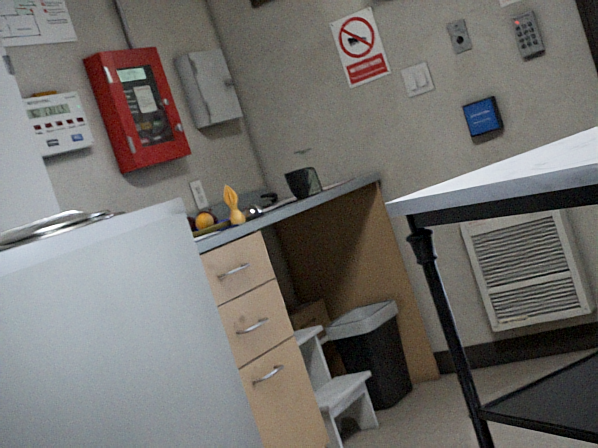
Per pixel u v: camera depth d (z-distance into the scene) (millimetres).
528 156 1676
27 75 3340
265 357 3095
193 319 1864
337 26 4031
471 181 1538
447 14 3791
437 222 1599
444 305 1677
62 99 3386
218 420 1828
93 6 3704
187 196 3898
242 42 4279
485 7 3711
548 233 3680
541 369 3736
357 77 4036
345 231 4155
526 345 3919
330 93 4118
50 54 3455
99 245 1546
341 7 4008
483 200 1416
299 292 4339
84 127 3443
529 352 3919
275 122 4283
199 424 1728
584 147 1466
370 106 4038
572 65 3596
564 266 3685
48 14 3489
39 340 1270
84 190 3434
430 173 3969
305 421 3191
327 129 4162
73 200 3379
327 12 4044
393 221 4100
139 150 3594
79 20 3621
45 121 3295
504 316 3853
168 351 1691
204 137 4084
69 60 3527
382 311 3934
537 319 3774
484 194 1409
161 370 1635
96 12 3710
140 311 1625
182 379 1715
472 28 3753
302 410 3192
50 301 1332
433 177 3967
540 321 3770
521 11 3646
